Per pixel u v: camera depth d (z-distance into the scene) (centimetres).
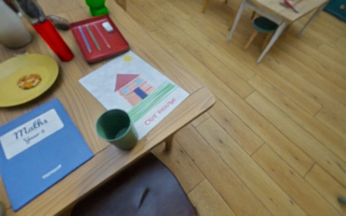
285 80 151.9
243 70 156.2
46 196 32.0
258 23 148.0
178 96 45.8
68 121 39.9
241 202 98.4
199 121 125.7
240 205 97.5
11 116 40.5
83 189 33.0
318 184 105.7
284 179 106.4
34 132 38.1
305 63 165.3
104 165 35.5
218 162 110.2
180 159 110.1
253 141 119.1
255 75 153.5
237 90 143.2
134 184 60.8
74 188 33.0
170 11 204.1
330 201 100.8
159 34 179.1
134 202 57.9
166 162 108.7
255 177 106.2
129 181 61.0
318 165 112.1
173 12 203.2
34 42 54.9
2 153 35.3
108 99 44.3
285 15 117.6
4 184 32.3
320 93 145.6
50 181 32.9
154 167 63.9
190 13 203.8
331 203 100.2
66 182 33.5
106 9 63.5
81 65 50.4
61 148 36.5
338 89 149.0
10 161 34.6
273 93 143.2
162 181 61.6
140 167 63.7
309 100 140.9
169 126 41.1
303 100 140.7
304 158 114.2
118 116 34.2
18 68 47.8
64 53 48.3
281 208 97.7
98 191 58.6
